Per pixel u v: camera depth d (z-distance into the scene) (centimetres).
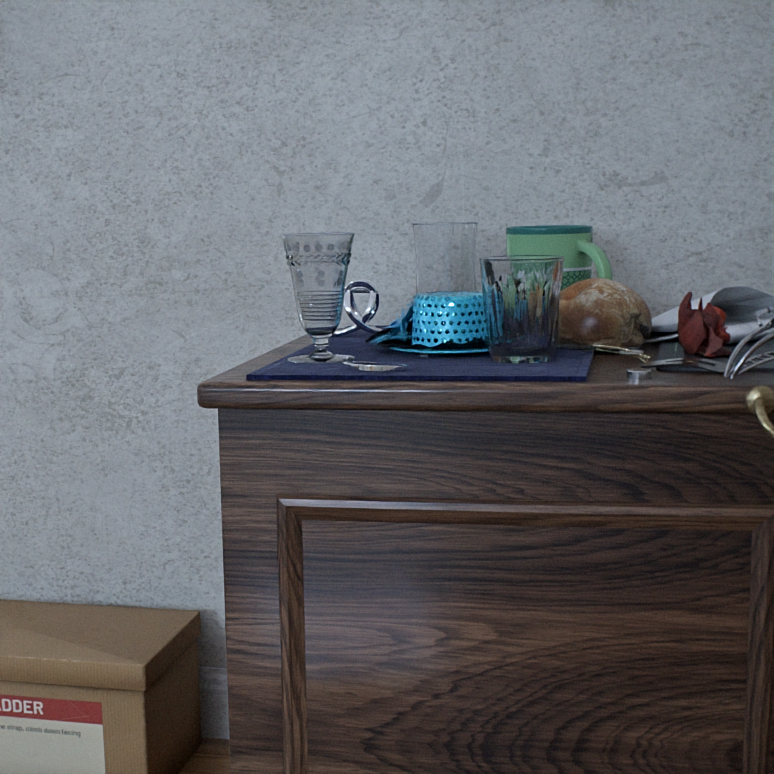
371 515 117.5
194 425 171.0
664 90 150.9
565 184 155.2
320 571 119.8
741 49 148.0
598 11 151.6
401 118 159.1
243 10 162.2
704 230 151.8
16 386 176.7
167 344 170.5
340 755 121.7
